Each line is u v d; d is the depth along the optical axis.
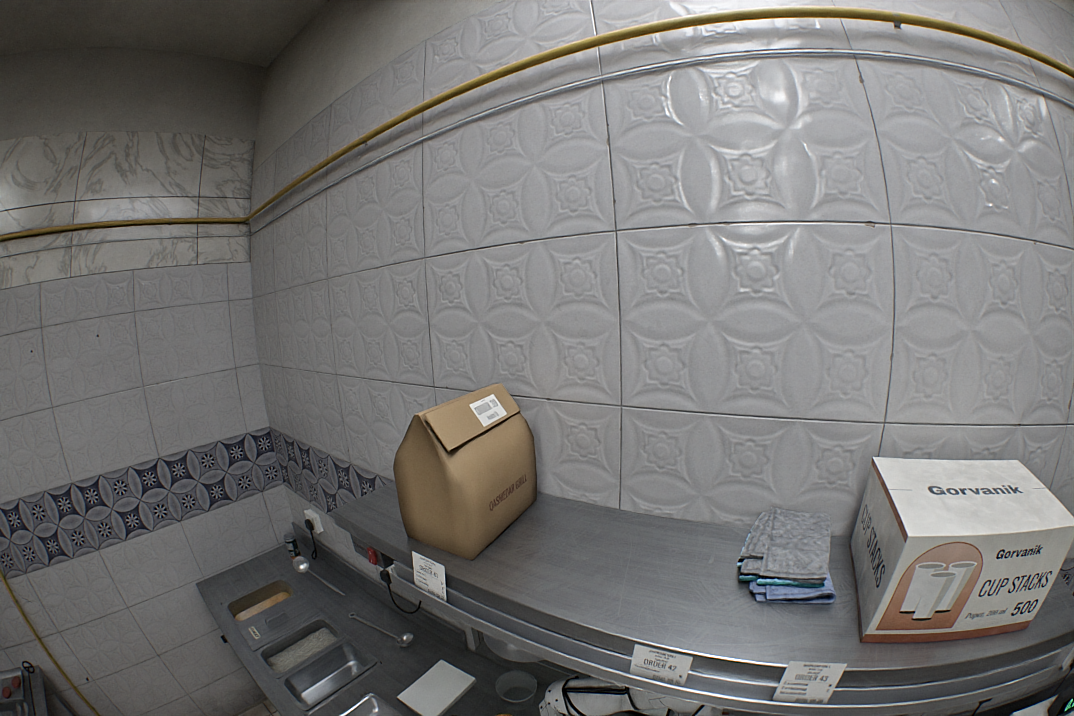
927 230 0.367
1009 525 0.177
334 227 1.047
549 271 0.709
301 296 1.206
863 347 0.455
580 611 0.442
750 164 0.499
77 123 0.580
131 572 0.876
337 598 1.252
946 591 0.213
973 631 0.176
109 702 0.481
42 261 0.596
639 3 0.516
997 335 0.314
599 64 0.584
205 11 0.737
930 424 0.400
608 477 0.711
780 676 0.289
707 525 0.606
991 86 0.212
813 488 0.517
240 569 1.310
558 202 0.677
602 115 0.604
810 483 0.520
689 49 0.499
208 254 1.273
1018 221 0.255
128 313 0.980
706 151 0.530
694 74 0.508
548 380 0.746
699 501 0.625
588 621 0.422
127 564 0.869
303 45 1.101
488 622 0.501
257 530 1.473
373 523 0.665
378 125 0.896
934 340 0.386
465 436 0.585
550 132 0.659
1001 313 0.305
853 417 0.474
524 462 0.699
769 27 0.418
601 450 0.711
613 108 0.591
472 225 0.782
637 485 0.683
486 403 0.671
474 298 0.807
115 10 0.405
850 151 0.411
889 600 0.257
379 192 0.920
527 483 0.708
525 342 0.759
